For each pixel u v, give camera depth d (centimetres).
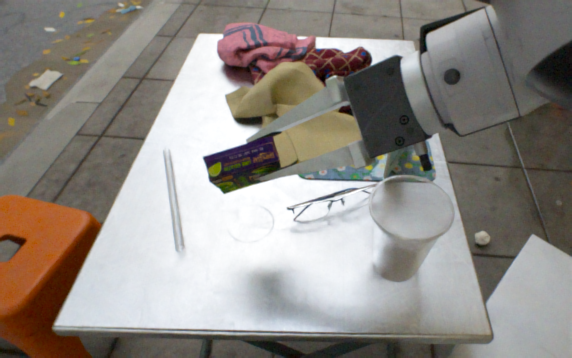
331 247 53.6
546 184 140.1
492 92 27.6
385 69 32.7
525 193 136.7
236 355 96.5
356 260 52.4
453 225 56.9
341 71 75.5
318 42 92.0
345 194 60.2
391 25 220.3
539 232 125.5
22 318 70.0
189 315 46.4
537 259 62.4
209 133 68.7
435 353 98.7
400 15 229.9
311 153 65.3
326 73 75.5
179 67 183.5
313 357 63.9
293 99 71.5
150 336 45.7
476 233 122.0
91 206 126.2
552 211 131.7
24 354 95.1
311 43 88.7
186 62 84.2
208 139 67.6
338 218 57.0
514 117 29.9
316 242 54.1
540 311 56.4
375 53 89.4
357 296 48.9
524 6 19.1
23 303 69.6
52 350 77.0
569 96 20.2
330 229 55.7
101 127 152.9
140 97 166.7
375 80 33.2
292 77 70.5
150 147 65.8
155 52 192.2
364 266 51.8
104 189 131.3
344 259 52.4
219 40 82.9
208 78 80.3
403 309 47.9
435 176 63.1
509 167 146.1
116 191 130.9
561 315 56.1
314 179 62.1
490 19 27.3
